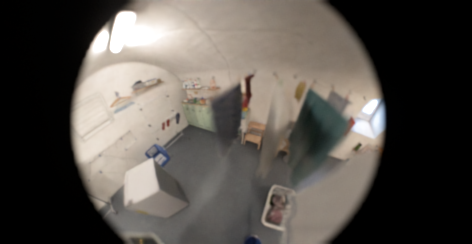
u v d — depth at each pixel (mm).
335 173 217
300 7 226
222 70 1568
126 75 1030
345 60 414
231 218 944
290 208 440
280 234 658
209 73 1749
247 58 1099
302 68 909
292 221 308
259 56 986
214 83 1847
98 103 694
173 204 835
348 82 621
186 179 1466
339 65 520
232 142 2228
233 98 605
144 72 1332
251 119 2212
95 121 682
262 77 1423
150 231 616
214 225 860
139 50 745
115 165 1014
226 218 946
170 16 371
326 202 197
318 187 286
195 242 638
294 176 586
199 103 2191
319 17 225
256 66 1235
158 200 643
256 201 1127
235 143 2158
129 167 1302
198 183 1416
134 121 1382
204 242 652
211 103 434
